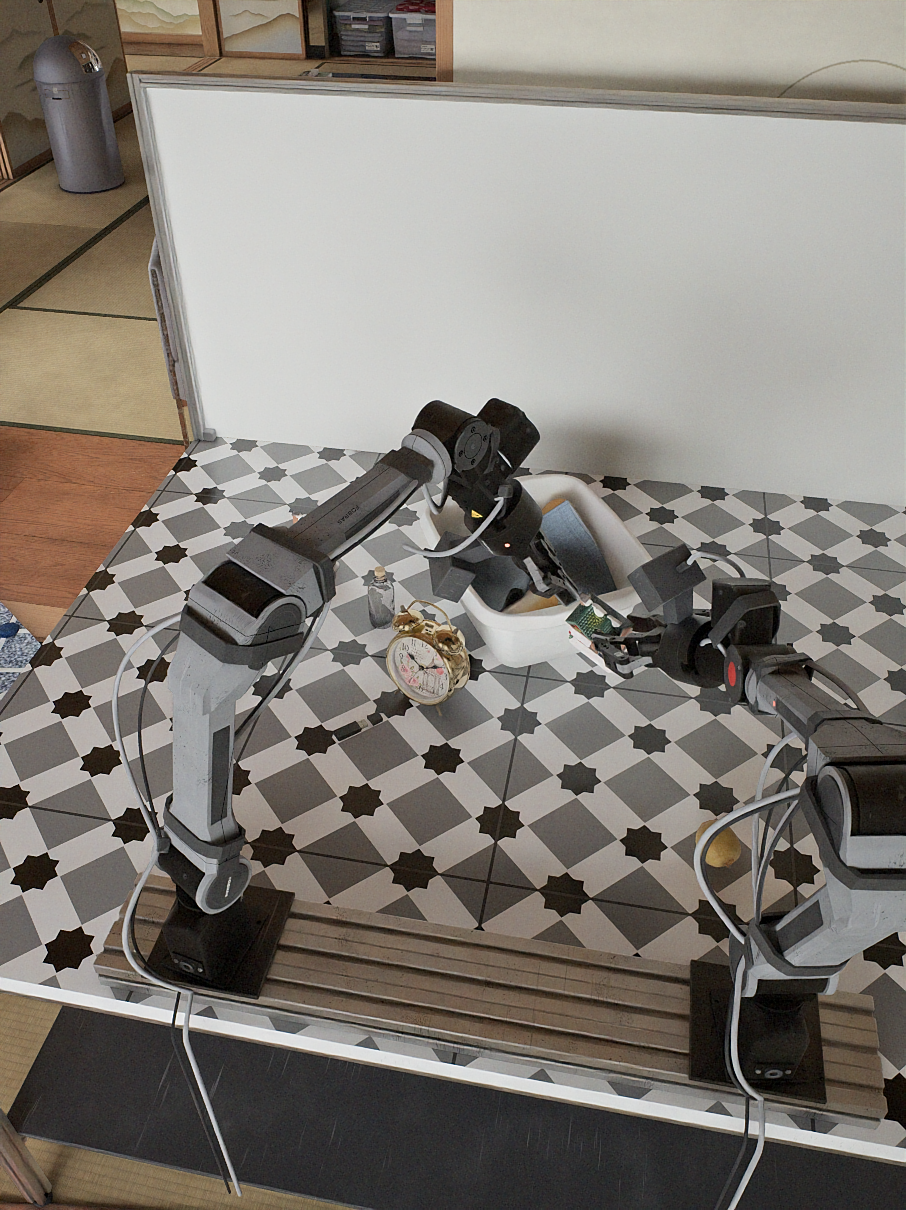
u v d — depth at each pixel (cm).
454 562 111.0
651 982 104.2
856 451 172.2
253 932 107.7
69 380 384.7
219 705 87.5
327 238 166.3
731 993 97.4
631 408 175.3
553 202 155.6
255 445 193.3
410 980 104.5
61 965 110.2
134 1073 159.0
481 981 105.0
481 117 149.8
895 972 109.3
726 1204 144.2
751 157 146.2
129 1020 165.8
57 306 436.8
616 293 162.8
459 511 155.4
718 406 171.9
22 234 503.6
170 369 303.2
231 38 793.8
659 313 163.6
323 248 167.5
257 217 166.2
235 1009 105.9
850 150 143.0
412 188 158.4
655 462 181.1
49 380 384.8
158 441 350.0
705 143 146.2
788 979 89.1
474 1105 155.2
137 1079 158.3
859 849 67.2
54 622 277.0
